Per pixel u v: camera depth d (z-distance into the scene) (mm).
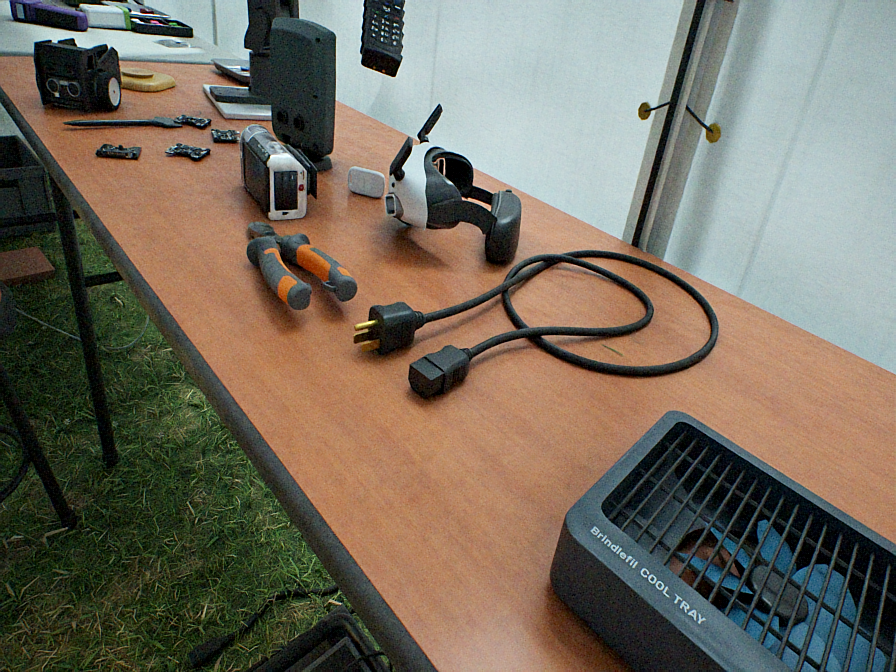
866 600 301
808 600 282
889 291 581
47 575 1062
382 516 306
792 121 613
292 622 1070
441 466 345
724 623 234
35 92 845
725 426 436
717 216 694
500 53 884
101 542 1136
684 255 736
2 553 1081
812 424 461
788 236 642
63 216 1035
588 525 266
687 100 660
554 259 633
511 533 312
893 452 448
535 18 824
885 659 256
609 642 257
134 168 662
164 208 585
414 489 326
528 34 839
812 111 598
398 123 1104
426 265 583
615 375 470
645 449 321
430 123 694
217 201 625
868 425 476
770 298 670
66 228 1046
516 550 303
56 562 1085
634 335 536
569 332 497
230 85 1121
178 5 1769
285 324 445
